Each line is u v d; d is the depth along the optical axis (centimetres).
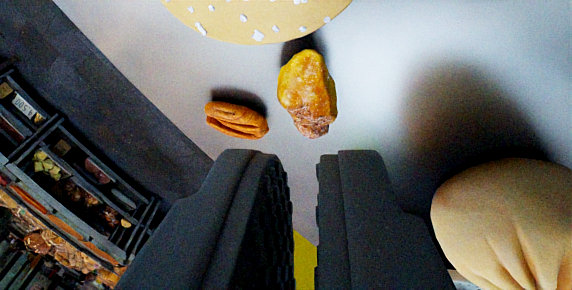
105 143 237.5
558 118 6.8
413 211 10.6
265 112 10.3
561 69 6.2
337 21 7.6
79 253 220.5
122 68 11.8
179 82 11.0
